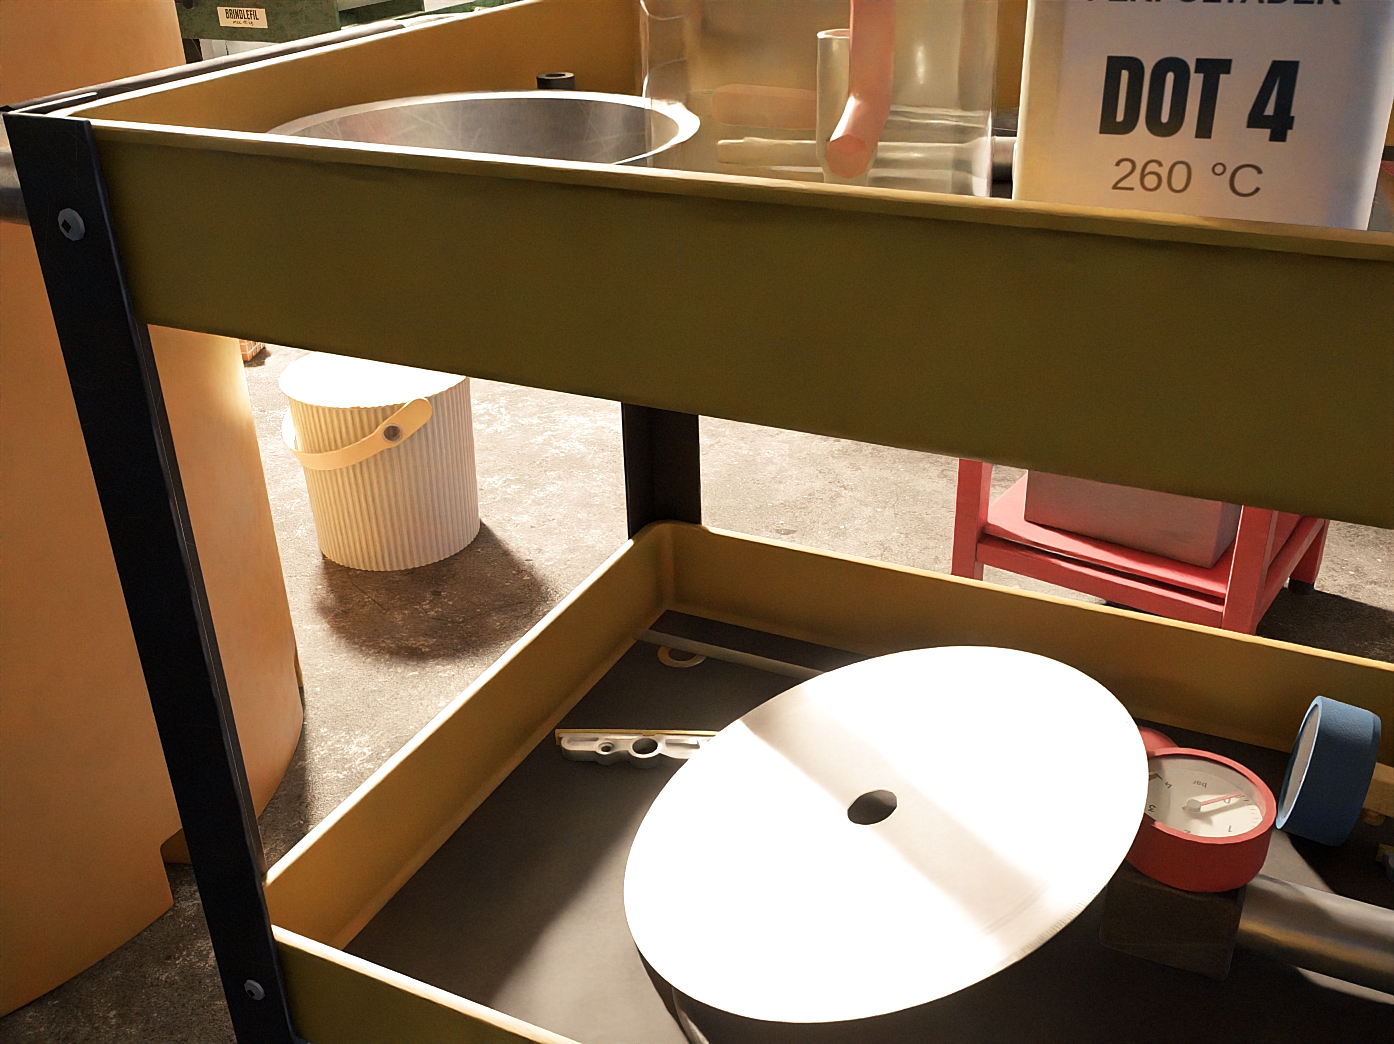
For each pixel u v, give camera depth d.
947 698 0.692
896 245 0.313
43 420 1.089
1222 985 0.594
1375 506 0.291
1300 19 0.298
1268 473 0.298
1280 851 0.668
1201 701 0.752
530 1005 0.595
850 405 0.336
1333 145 0.306
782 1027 0.580
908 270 0.314
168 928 1.302
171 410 1.229
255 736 1.422
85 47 1.078
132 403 0.443
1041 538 1.625
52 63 1.044
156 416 0.444
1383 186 0.429
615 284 0.351
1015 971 0.604
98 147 0.411
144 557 0.475
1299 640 1.687
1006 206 0.295
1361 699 0.711
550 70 0.660
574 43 0.674
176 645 0.489
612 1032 0.580
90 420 0.456
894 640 0.824
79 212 0.416
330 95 0.526
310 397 1.810
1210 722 0.755
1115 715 0.632
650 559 0.862
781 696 0.751
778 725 0.728
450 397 1.849
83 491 1.137
